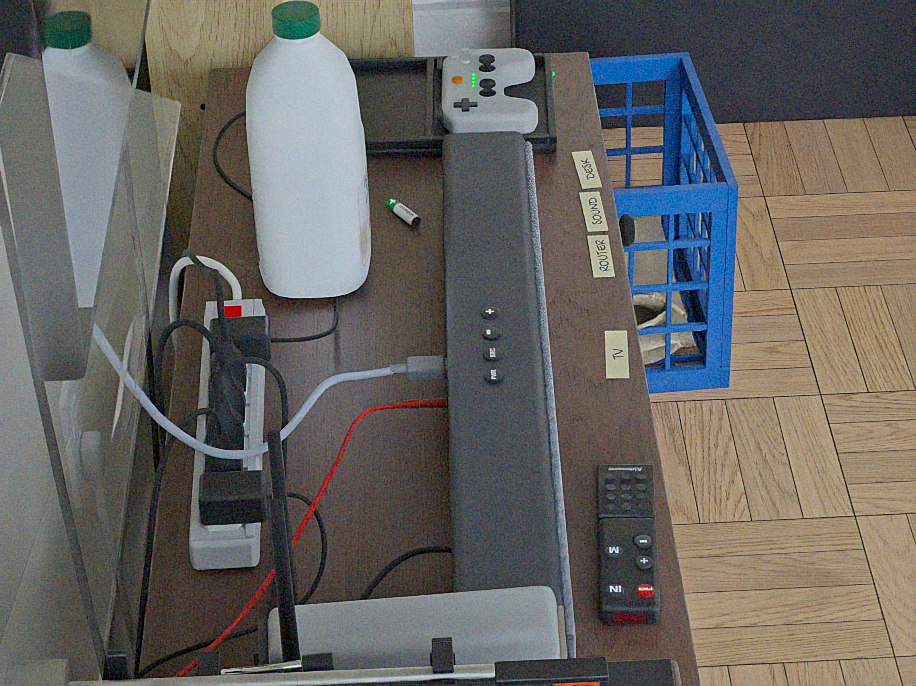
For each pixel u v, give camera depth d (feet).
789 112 10.500
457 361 5.952
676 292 9.111
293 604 4.219
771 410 8.719
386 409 6.139
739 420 8.673
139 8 5.255
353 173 6.369
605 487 5.727
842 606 7.775
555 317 6.480
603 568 5.471
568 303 6.537
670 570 5.552
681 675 5.243
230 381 5.867
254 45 8.061
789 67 10.365
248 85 6.283
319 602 5.494
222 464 5.651
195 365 6.338
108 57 4.691
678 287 8.567
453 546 5.351
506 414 5.750
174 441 5.492
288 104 6.199
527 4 10.138
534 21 10.187
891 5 10.203
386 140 7.212
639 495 5.687
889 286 9.405
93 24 4.491
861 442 8.535
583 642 5.347
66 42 4.133
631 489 5.717
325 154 6.282
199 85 8.144
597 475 5.775
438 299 6.575
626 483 5.737
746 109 10.483
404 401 5.960
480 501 5.463
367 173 7.184
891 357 8.985
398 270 6.710
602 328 6.426
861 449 8.499
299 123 6.223
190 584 5.564
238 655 5.347
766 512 8.209
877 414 8.676
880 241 9.694
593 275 6.648
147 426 7.954
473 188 6.677
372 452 5.982
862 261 9.569
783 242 9.711
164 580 5.579
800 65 10.361
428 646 4.354
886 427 8.607
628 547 5.530
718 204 8.364
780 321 9.217
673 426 8.655
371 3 7.984
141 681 3.453
